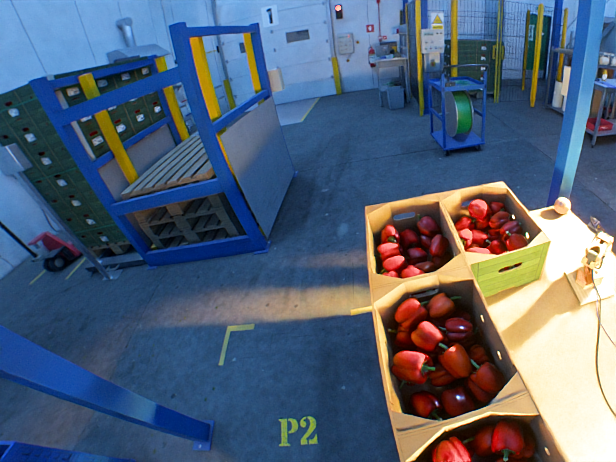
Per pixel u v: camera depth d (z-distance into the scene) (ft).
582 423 1.706
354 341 4.026
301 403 2.874
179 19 11.233
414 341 2.039
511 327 2.636
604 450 1.457
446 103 10.311
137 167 4.258
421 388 2.011
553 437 1.203
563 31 14.714
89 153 2.667
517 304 2.894
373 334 4.199
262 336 3.709
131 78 3.918
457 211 3.788
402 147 10.989
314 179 8.652
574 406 1.856
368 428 2.775
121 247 3.955
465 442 1.489
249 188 5.246
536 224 3.065
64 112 1.778
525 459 1.391
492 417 1.532
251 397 2.688
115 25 6.380
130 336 2.543
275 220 6.634
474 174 9.204
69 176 2.449
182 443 1.600
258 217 5.484
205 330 3.409
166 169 4.347
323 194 7.889
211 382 2.623
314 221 6.749
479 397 1.818
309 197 7.711
